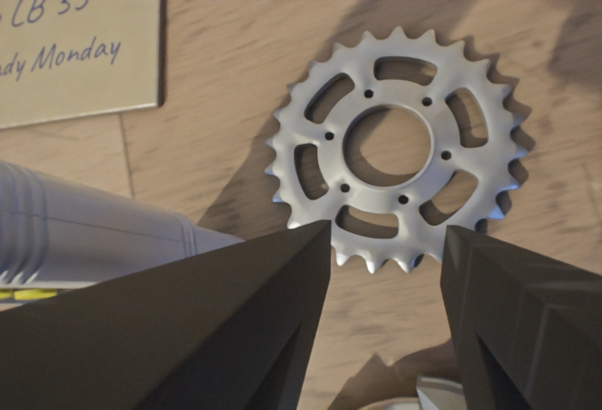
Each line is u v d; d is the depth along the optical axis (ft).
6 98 0.578
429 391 0.355
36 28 0.583
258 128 0.498
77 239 0.230
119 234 0.263
